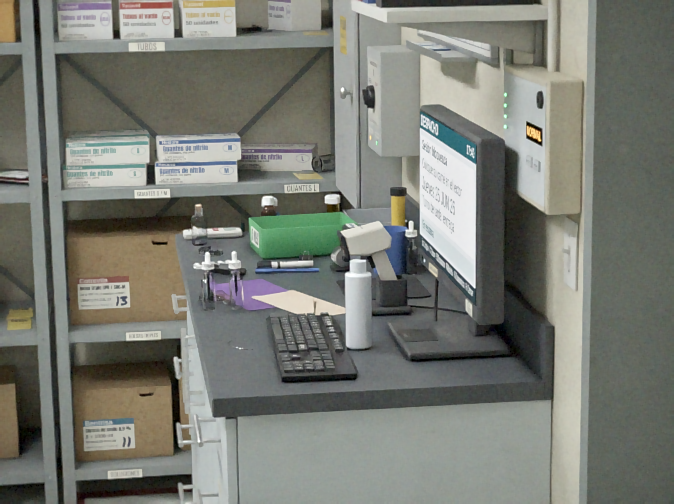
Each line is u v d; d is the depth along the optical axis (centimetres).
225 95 508.2
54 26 494.4
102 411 483.4
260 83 509.0
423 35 384.2
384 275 335.5
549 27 272.9
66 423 474.0
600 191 254.6
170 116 507.1
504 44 283.6
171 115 507.1
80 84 501.3
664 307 260.0
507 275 317.6
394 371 293.3
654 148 254.4
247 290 357.8
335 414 282.8
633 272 258.1
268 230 388.5
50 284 510.2
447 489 288.6
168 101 506.1
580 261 266.9
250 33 475.8
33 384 518.3
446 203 306.0
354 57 422.2
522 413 287.6
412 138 401.6
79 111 502.9
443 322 321.1
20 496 491.1
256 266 382.8
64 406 472.9
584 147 261.9
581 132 262.2
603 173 254.1
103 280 476.6
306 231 390.8
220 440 297.2
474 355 300.6
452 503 289.2
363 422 283.8
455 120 303.1
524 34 283.8
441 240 312.1
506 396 285.5
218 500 313.7
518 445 288.7
